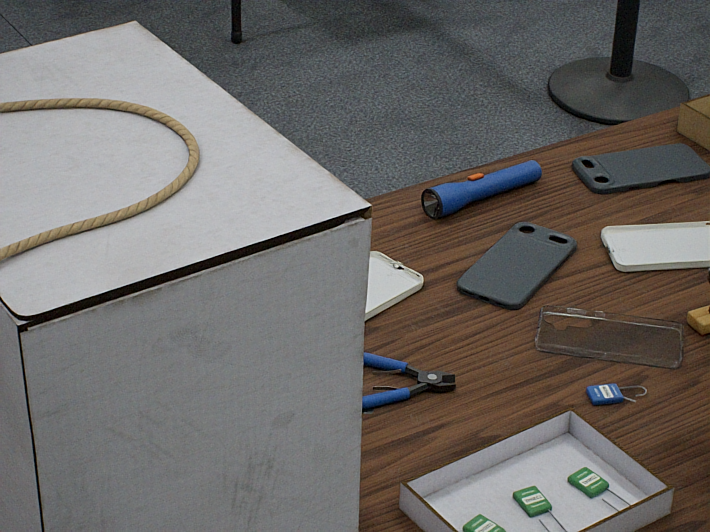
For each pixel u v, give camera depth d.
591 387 1.623
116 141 1.171
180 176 1.117
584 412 1.601
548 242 1.841
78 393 1.037
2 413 1.078
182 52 3.994
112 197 1.106
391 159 3.569
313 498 1.212
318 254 1.096
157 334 1.050
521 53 4.027
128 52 1.293
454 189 1.893
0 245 1.053
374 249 1.842
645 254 1.838
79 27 4.103
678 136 2.081
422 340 1.697
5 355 1.030
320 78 3.890
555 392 1.627
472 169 1.999
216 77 3.884
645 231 1.880
